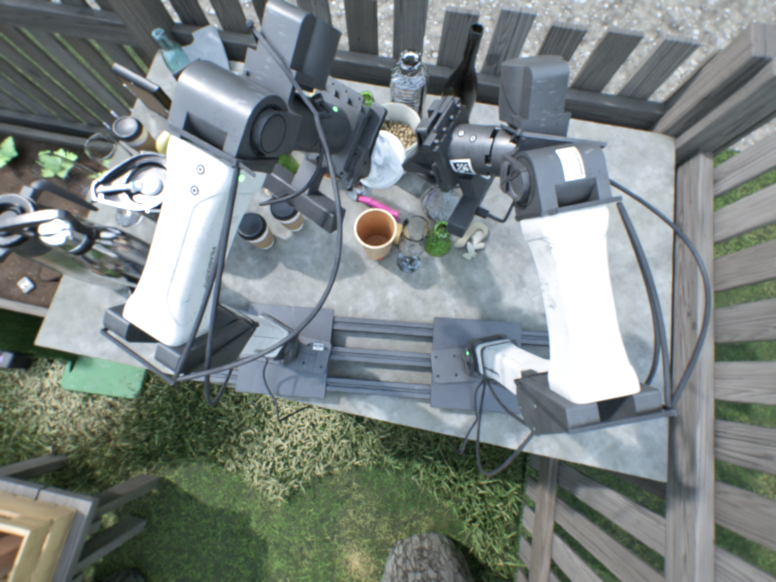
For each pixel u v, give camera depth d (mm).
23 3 1049
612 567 994
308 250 885
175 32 1025
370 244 878
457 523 1654
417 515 1662
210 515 1666
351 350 799
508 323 805
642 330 836
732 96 794
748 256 777
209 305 363
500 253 881
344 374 817
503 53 920
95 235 577
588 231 324
